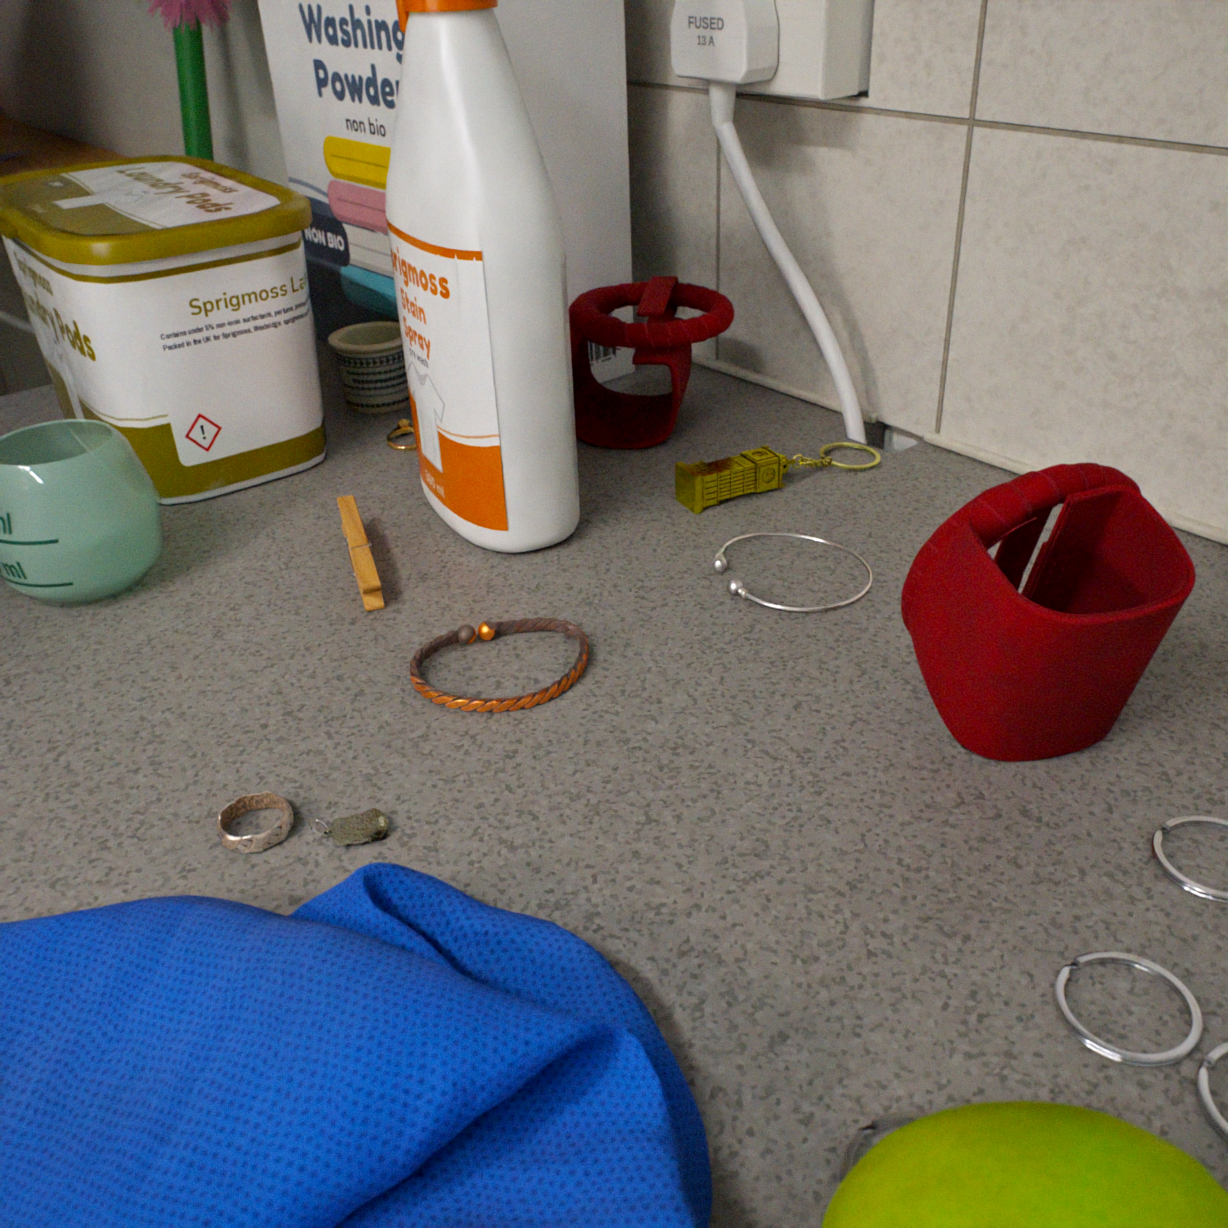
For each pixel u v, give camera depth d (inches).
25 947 10.81
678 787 13.54
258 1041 9.24
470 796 13.52
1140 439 18.70
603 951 11.44
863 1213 6.97
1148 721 14.32
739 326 24.82
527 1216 8.49
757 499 20.02
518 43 20.85
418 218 16.54
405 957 9.75
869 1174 7.25
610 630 16.54
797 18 19.56
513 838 12.88
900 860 12.39
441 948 10.87
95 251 17.73
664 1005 10.85
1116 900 11.79
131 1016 10.02
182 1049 9.51
